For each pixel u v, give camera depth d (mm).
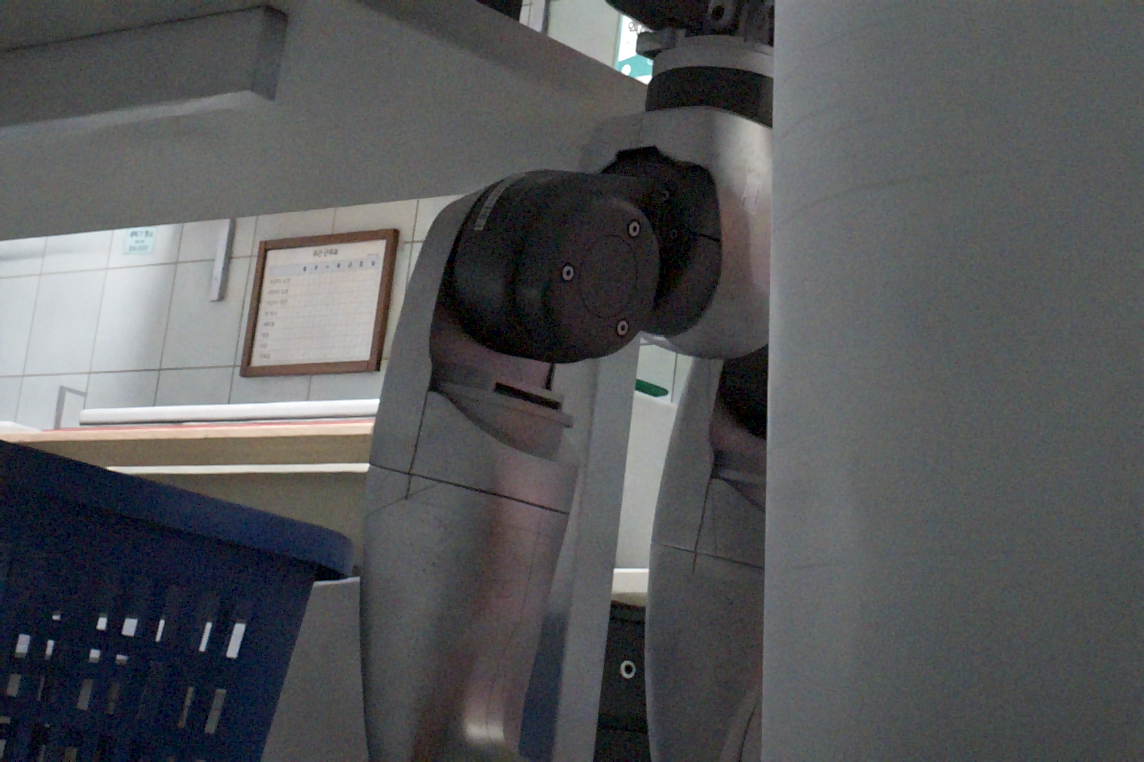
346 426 3789
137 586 1788
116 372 4962
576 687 1689
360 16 1611
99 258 5099
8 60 1748
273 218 4834
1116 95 366
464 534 1384
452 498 1391
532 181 1446
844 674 371
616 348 1435
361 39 1653
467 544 1383
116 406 4932
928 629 362
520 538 1397
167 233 5000
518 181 1451
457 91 1735
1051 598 351
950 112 382
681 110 1506
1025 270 368
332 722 2448
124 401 4923
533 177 1454
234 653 3822
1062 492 355
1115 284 359
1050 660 349
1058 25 375
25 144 1979
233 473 4189
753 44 1558
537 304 1402
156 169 2005
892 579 368
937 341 373
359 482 4010
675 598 1578
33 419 5067
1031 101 374
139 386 4910
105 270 5076
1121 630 344
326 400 4603
